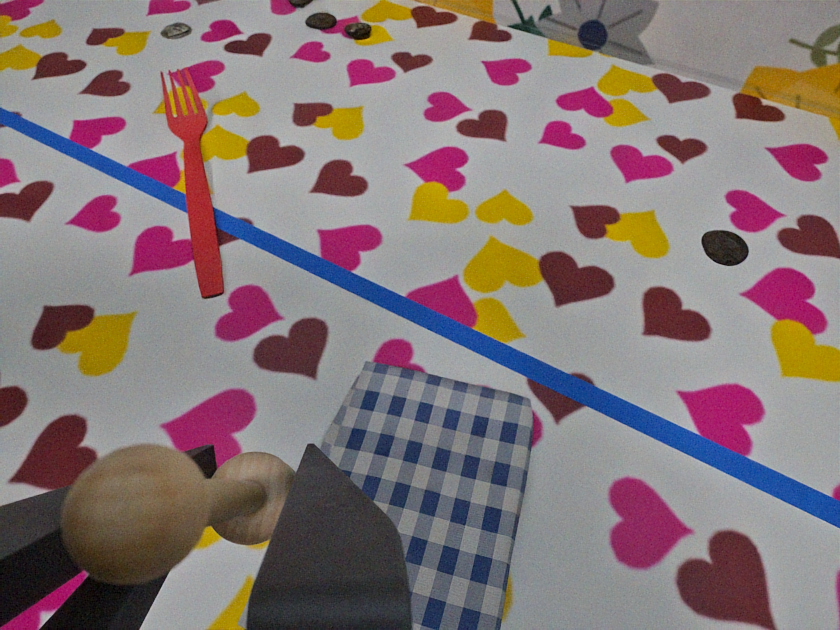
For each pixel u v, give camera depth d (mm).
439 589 217
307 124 420
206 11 522
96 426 276
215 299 322
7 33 499
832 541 244
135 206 368
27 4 530
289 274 333
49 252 344
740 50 423
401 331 309
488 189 377
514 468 245
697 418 278
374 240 349
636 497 255
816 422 277
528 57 474
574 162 393
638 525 248
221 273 329
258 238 350
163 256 342
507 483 241
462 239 350
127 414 279
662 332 308
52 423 277
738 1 401
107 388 288
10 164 393
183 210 365
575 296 323
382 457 248
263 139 409
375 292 325
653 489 257
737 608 228
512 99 438
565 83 451
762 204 368
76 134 413
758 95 438
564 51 480
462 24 507
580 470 262
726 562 239
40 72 461
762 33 408
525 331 309
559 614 227
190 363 297
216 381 290
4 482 259
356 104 435
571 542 243
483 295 324
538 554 240
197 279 326
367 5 528
